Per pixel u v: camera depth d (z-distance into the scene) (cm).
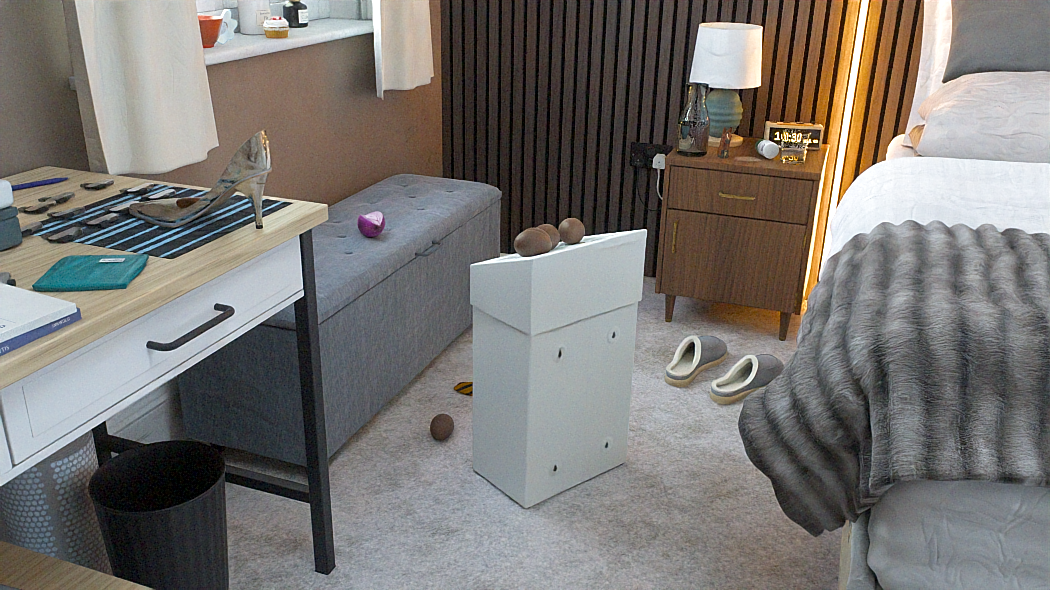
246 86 229.4
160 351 124.0
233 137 227.6
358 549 186.3
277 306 149.3
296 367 195.4
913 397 111.5
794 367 126.3
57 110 176.5
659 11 299.2
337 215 248.5
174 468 174.3
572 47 312.6
